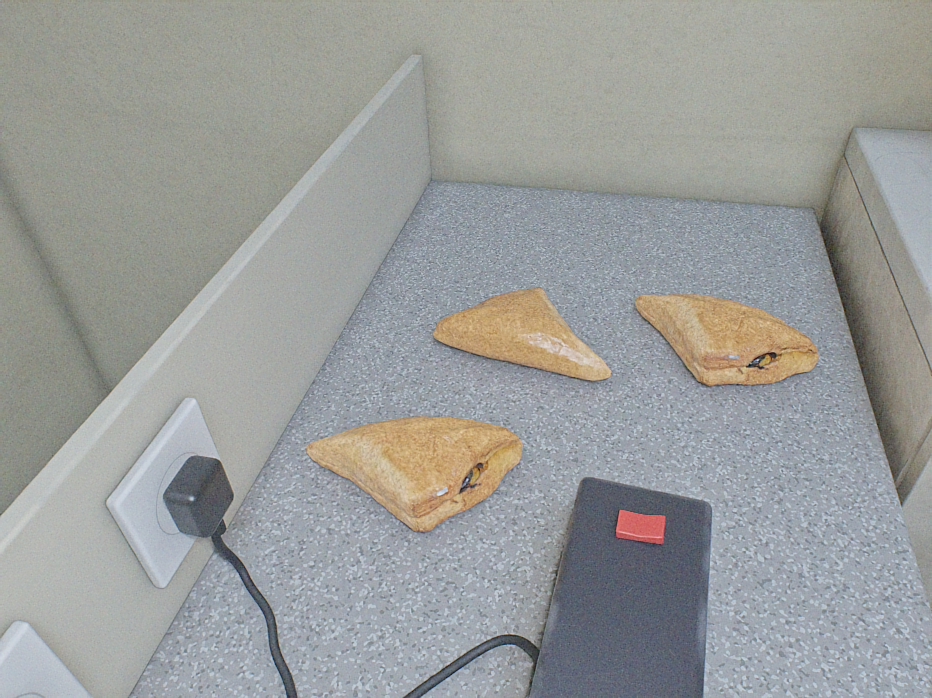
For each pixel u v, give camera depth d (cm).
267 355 53.6
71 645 36.4
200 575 48.0
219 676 42.6
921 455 51.7
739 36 74.1
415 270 76.0
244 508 52.3
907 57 71.8
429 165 90.5
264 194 101.0
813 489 51.8
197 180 102.1
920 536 55.5
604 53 78.2
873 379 62.1
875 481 52.2
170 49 89.8
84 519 36.2
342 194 64.0
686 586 37.2
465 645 43.6
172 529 42.2
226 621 45.4
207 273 113.6
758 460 54.1
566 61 79.7
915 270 56.1
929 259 56.7
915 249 57.8
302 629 44.8
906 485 53.5
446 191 89.7
